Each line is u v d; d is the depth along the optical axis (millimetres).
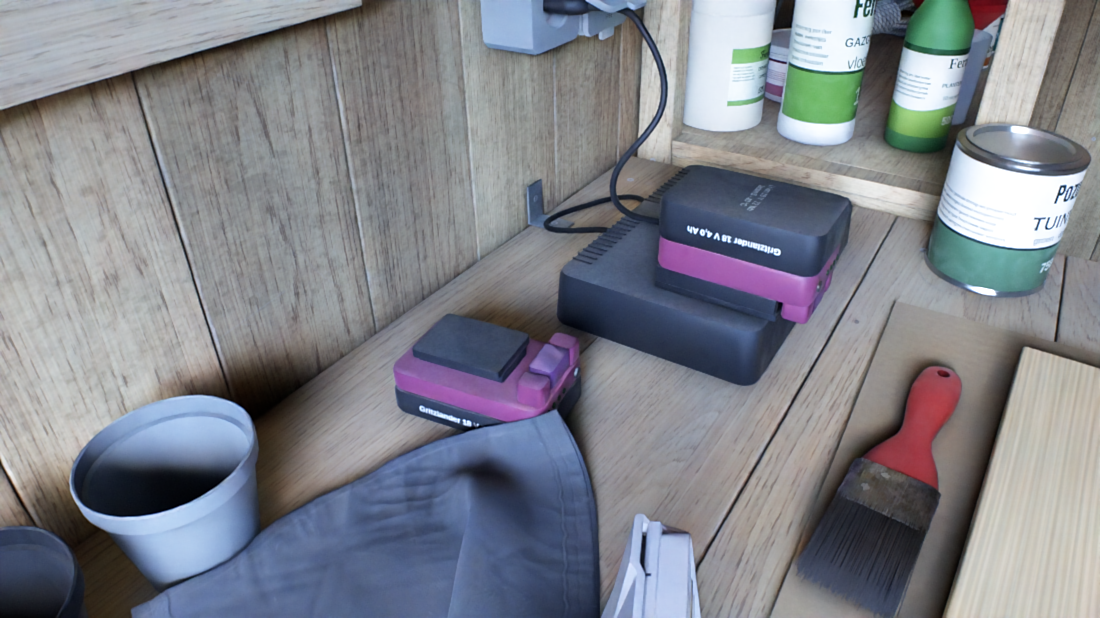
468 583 385
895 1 1215
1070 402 487
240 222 473
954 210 632
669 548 242
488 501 426
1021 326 598
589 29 650
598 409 526
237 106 447
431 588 401
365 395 543
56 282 386
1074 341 579
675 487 464
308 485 470
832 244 499
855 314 617
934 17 778
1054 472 436
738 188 532
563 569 411
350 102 522
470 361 494
